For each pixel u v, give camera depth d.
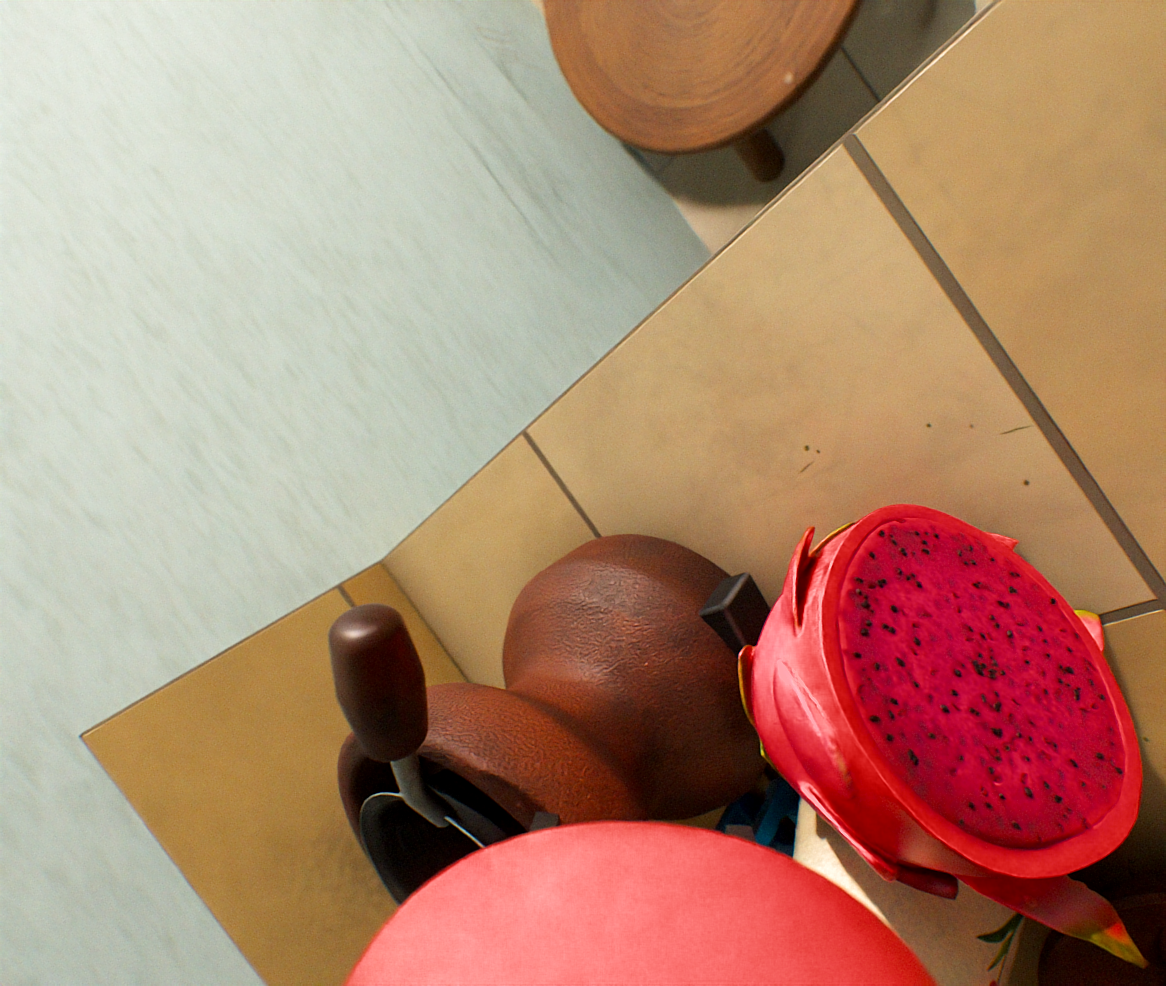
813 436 0.198
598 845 0.075
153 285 0.347
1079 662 0.159
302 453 0.360
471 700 0.172
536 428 0.256
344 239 0.454
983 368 0.167
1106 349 0.152
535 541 0.283
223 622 0.296
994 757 0.135
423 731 0.135
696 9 0.508
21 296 0.302
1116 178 0.139
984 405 0.170
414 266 0.489
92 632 0.263
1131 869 0.200
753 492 0.217
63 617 0.259
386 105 0.557
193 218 0.381
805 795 0.142
